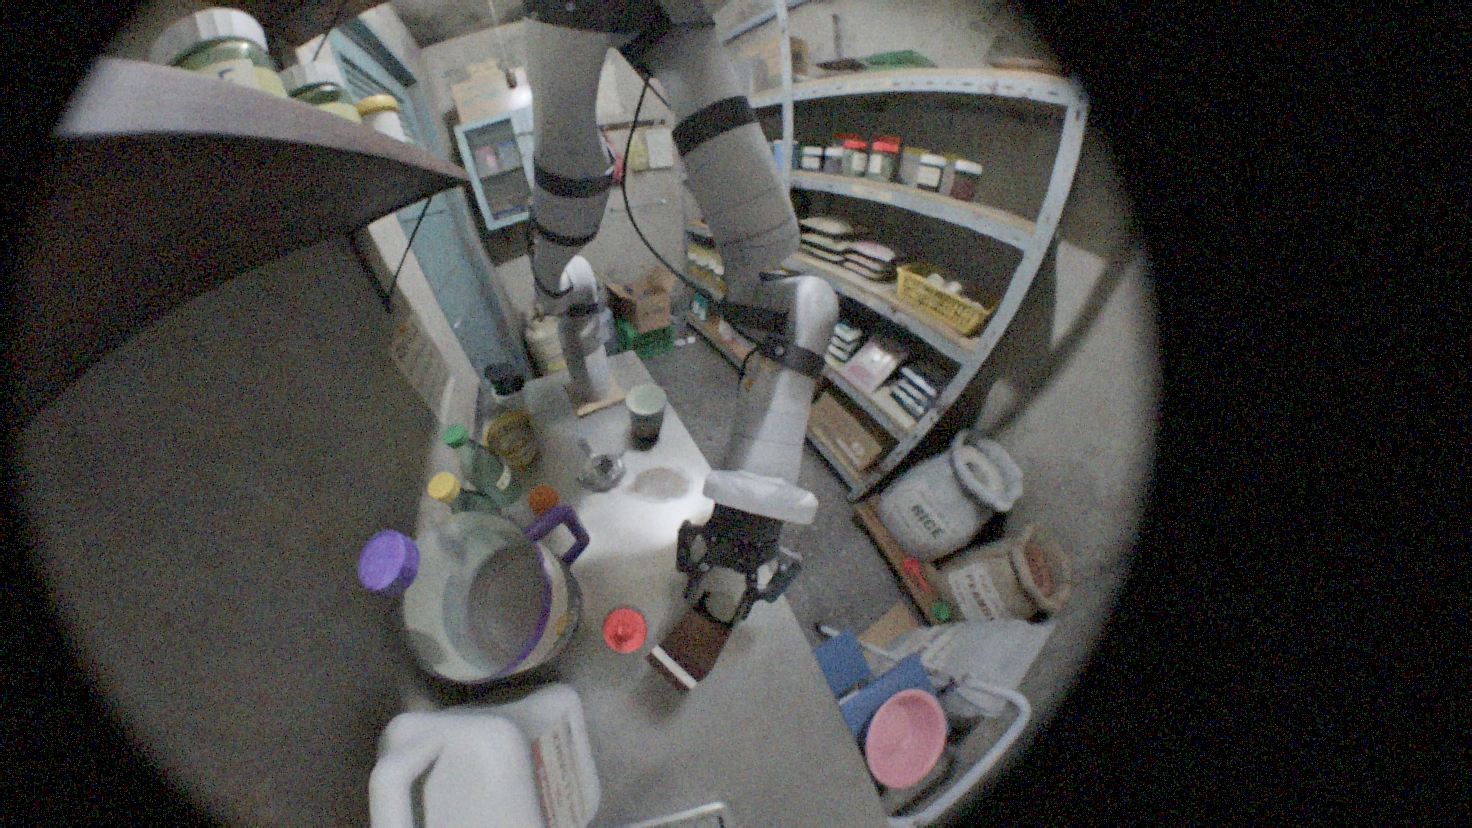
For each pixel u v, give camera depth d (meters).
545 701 0.184
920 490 0.569
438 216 0.973
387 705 0.133
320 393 0.228
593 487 0.477
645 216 1.667
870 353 0.768
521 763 0.091
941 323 0.457
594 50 0.111
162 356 0.075
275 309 0.183
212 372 0.114
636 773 0.150
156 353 0.071
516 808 0.062
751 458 0.206
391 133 0.234
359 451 0.264
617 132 1.292
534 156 0.228
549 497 0.447
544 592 0.187
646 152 1.393
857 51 0.391
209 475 0.096
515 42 0.867
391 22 0.445
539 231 0.316
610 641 0.203
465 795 0.064
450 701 0.198
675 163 1.459
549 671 0.269
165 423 0.073
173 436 0.077
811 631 0.615
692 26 0.102
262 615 0.091
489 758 0.088
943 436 0.638
